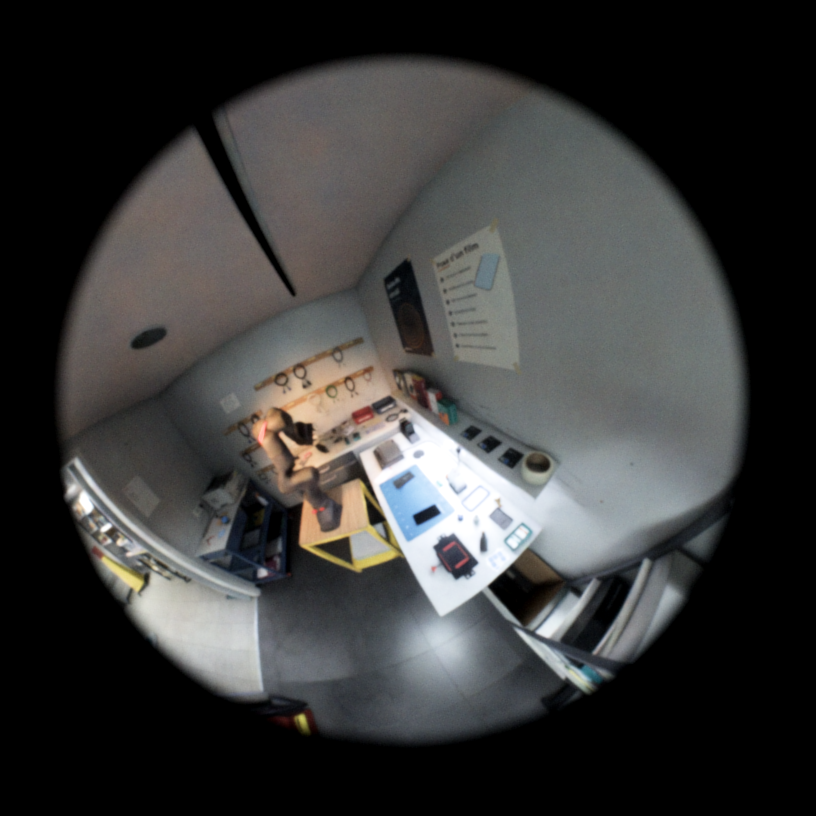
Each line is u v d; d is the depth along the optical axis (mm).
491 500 737
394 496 946
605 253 109
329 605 772
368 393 1829
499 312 398
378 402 1877
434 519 749
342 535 744
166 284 166
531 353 370
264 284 610
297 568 1090
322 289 1120
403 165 208
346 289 1380
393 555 1069
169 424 797
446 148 148
